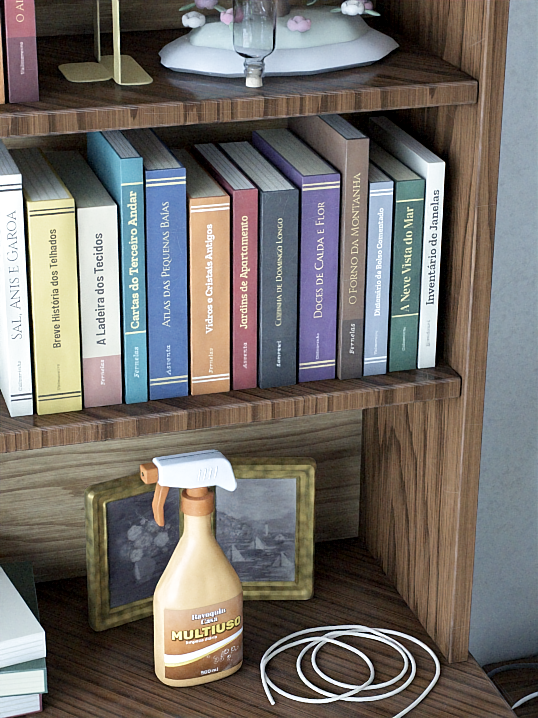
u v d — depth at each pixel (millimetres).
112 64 1660
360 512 2101
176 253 1635
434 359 1763
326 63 1639
